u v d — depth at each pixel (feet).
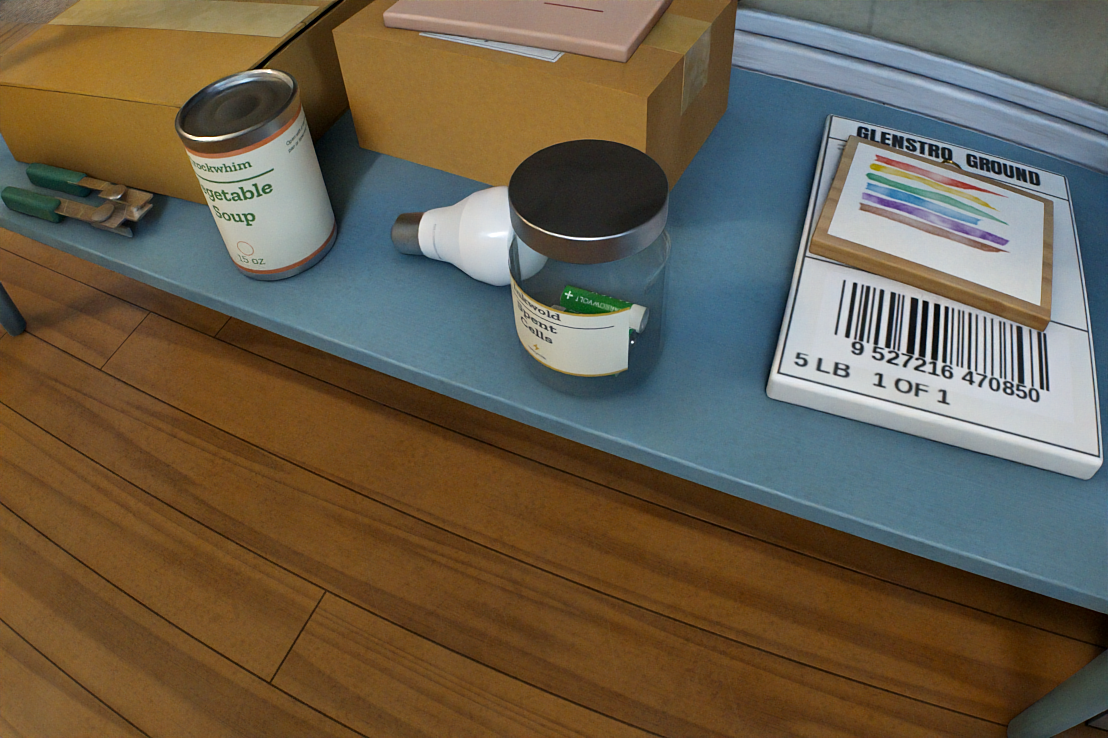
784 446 1.311
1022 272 1.408
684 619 1.792
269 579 1.877
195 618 1.806
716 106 1.838
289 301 1.563
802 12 2.059
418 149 1.794
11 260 2.712
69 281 2.607
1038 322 1.350
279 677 1.715
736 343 1.455
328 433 2.154
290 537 1.952
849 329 1.381
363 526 1.971
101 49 1.752
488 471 2.066
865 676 1.674
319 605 1.834
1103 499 1.204
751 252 1.605
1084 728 1.530
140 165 1.749
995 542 1.173
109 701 1.656
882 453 1.292
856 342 1.362
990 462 1.268
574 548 1.920
